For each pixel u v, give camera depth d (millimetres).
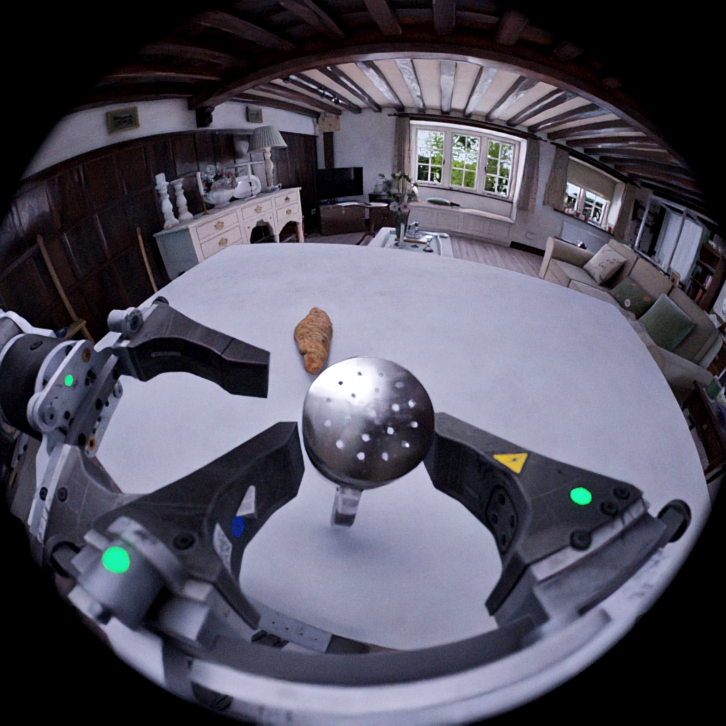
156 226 1343
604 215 2460
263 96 1587
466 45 512
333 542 200
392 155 3036
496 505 58
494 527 57
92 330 1029
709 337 410
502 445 68
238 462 68
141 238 1250
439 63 898
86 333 864
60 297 723
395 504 229
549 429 277
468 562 174
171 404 321
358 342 420
